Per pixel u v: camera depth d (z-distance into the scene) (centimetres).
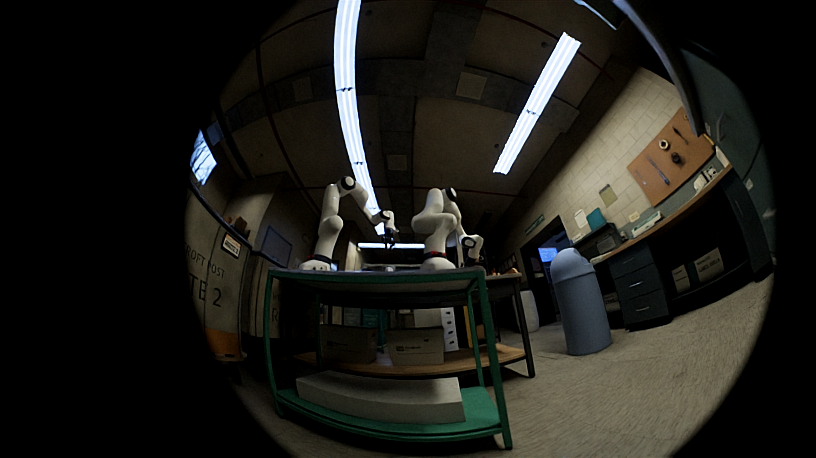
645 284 101.6
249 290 36.0
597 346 102.5
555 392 63.4
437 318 184.1
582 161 242.7
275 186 185.6
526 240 409.4
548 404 53.2
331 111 163.9
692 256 86.9
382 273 53.1
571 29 105.4
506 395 73.7
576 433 25.6
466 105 223.5
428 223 87.0
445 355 127.5
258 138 108.7
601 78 164.8
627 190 171.1
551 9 81.9
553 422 37.4
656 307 86.5
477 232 613.9
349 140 177.8
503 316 502.5
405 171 280.4
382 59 112.0
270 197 172.3
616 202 189.2
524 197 387.7
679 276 81.7
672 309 79.7
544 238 403.6
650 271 98.7
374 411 31.2
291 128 145.9
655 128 114.3
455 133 267.5
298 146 182.3
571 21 93.0
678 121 80.1
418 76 145.7
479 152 313.0
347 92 120.4
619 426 18.4
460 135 272.8
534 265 425.3
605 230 207.9
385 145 223.8
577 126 241.0
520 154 328.8
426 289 83.2
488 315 53.2
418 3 69.2
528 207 402.9
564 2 66.0
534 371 95.7
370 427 23.7
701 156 65.5
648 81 95.3
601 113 188.1
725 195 33.2
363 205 110.0
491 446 29.2
